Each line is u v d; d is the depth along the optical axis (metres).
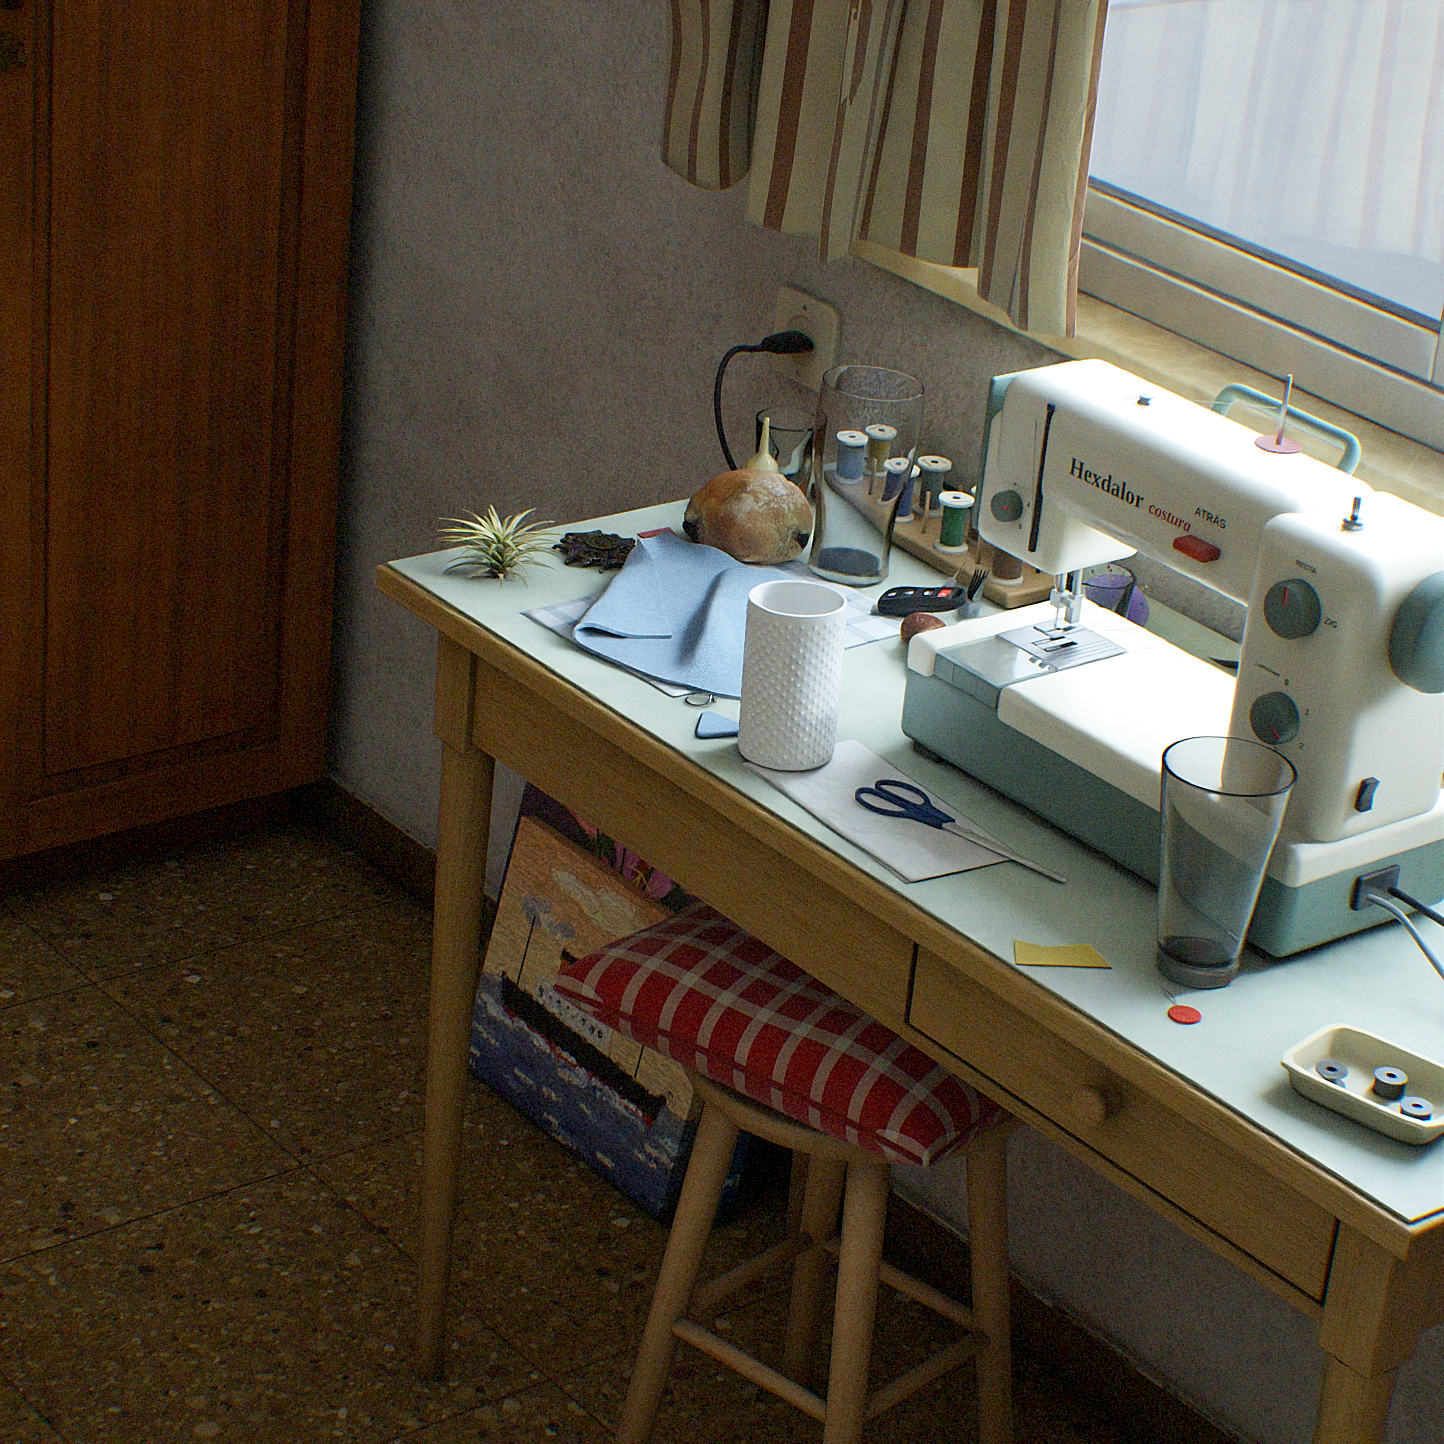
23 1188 3.429
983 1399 3.064
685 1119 3.442
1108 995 2.378
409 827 4.000
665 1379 3.038
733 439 3.409
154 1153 3.503
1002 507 2.580
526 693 2.857
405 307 3.798
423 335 3.782
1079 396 2.536
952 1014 2.521
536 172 3.567
